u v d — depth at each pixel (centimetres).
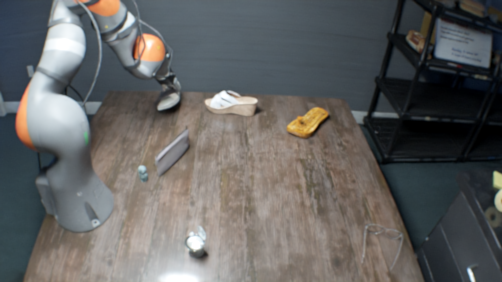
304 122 147.5
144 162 123.5
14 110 265.7
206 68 257.3
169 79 133.8
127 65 109.3
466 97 257.4
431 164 255.7
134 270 85.7
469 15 171.5
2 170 203.5
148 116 148.3
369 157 136.7
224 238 99.1
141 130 139.4
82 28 85.3
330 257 95.5
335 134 148.3
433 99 242.8
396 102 230.9
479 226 74.2
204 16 230.7
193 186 115.9
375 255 96.2
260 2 226.3
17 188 192.8
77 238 90.9
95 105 270.4
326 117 154.6
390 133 271.0
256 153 133.5
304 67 260.8
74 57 80.0
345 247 98.8
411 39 213.1
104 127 138.8
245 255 94.6
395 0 225.4
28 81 249.5
